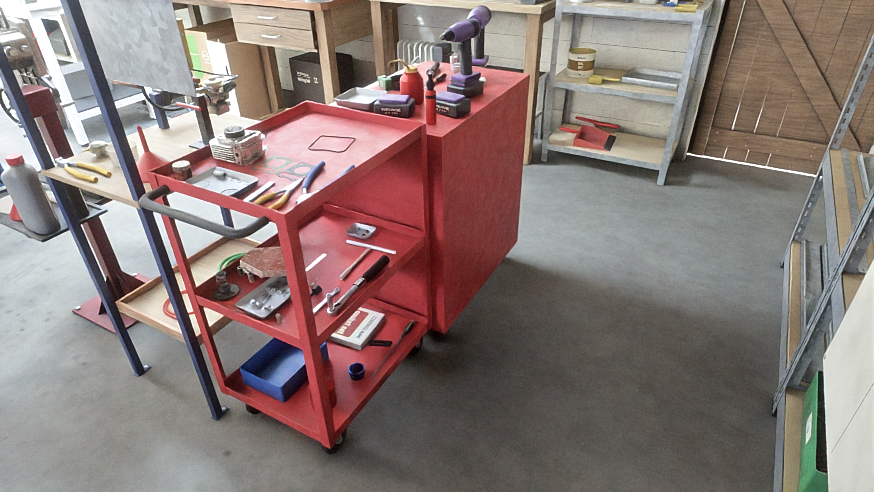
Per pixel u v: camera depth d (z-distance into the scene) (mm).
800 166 3106
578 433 1683
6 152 3633
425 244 1695
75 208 1666
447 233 1723
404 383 1867
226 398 1827
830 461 1011
